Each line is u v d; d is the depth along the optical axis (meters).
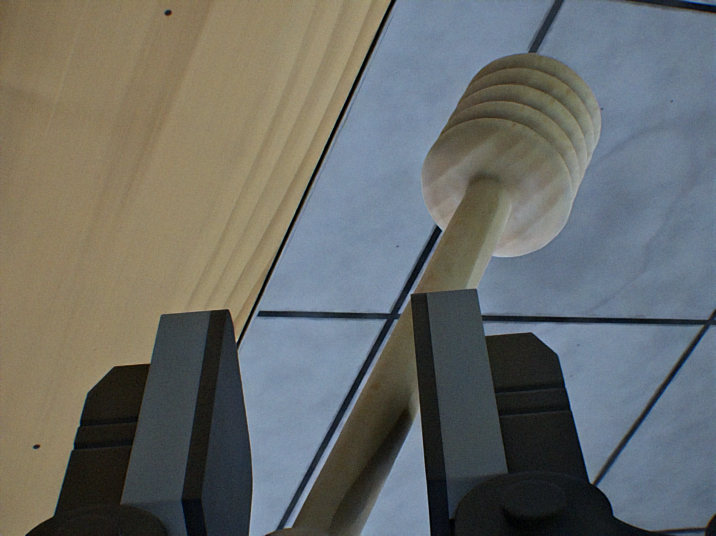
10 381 0.324
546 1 1.340
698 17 1.412
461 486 0.130
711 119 1.519
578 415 1.822
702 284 1.713
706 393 1.878
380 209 1.462
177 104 0.285
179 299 0.323
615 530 0.120
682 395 1.863
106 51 0.271
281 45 0.283
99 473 0.142
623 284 1.666
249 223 0.313
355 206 1.449
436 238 1.517
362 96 1.352
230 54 0.281
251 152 0.300
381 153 1.410
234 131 0.294
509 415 0.145
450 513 0.131
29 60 0.267
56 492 0.356
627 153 1.516
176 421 0.141
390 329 1.595
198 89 0.284
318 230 1.456
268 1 0.275
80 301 0.314
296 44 0.284
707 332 1.784
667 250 1.648
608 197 1.555
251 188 0.306
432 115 1.395
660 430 1.905
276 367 1.581
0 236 0.294
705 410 1.905
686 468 1.993
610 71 1.427
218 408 0.147
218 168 0.300
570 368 1.747
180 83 0.282
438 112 1.395
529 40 1.367
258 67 0.285
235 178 0.303
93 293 0.313
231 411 0.157
